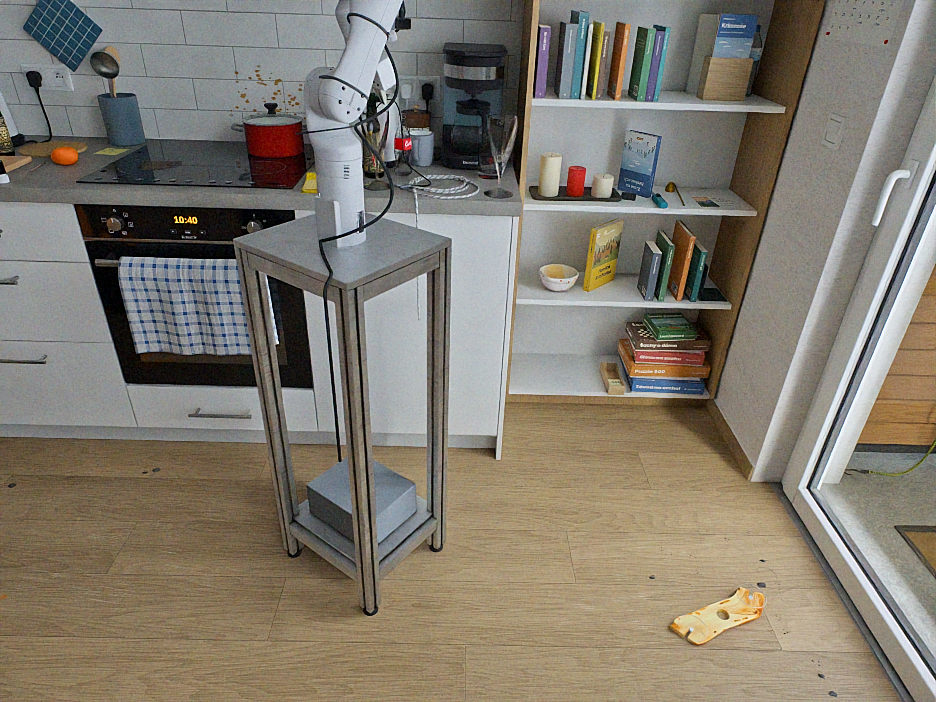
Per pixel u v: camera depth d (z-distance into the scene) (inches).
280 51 80.80
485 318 74.11
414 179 71.50
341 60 44.05
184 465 82.23
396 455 85.19
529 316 99.47
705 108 74.03
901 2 56.37
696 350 92.71
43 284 71.97
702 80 76.60
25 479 79.12
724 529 75.27
